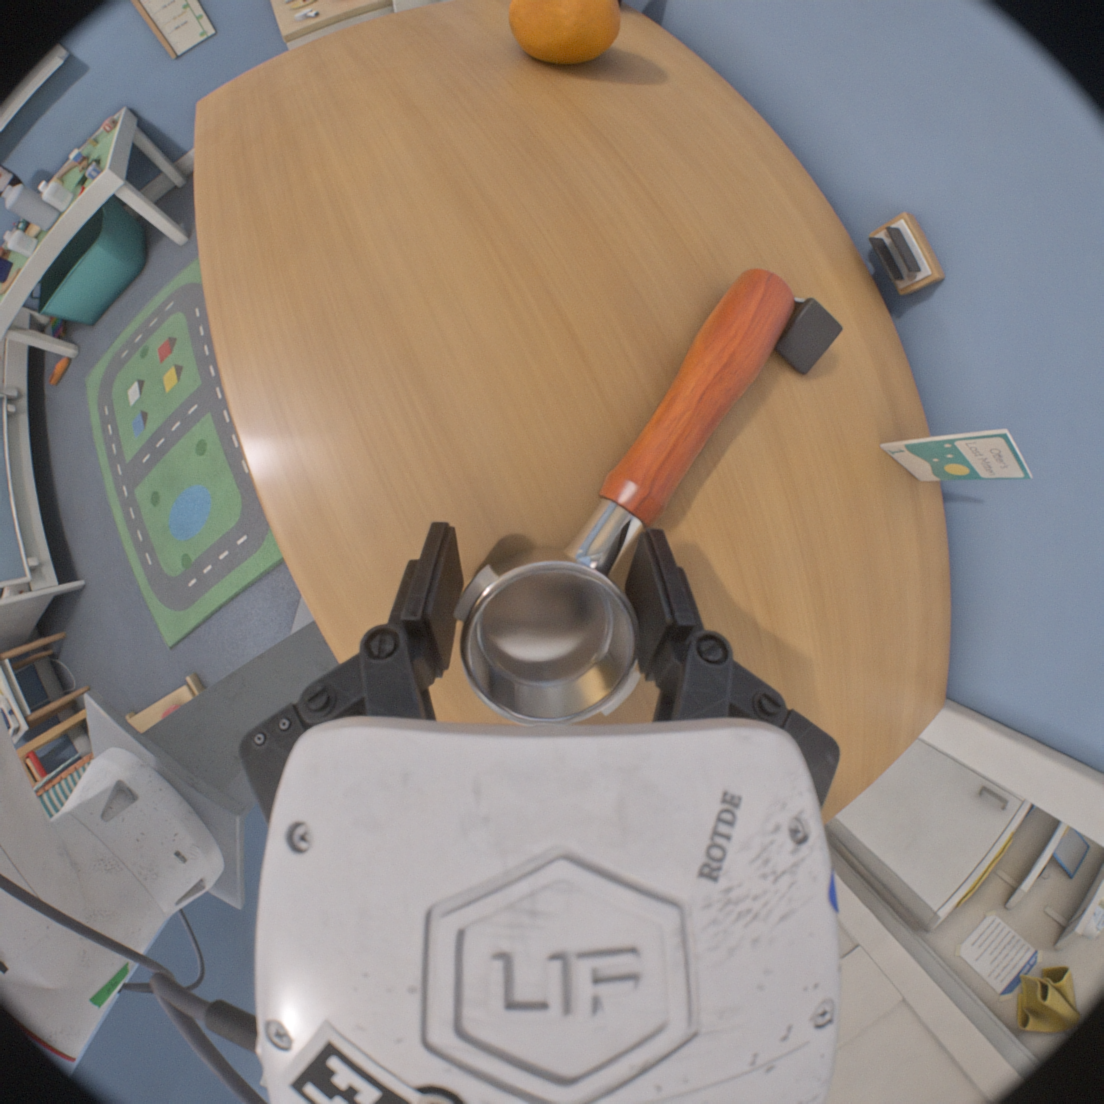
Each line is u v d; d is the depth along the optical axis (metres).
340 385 0.127
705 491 0.151
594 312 0.135
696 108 0.120
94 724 0.139
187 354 0.715
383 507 0.136
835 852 0.701
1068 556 0.088
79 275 0.384
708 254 0.137
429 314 0.128
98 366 0.634
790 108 0.109
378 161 0.110
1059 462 0.083
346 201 0.113
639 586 0.116
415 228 0.120
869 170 0.103
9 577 0.383
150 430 0.725
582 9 0.060
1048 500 0.097
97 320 0.593
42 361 0.536
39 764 0.372
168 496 0.767
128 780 0.128
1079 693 0.078
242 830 0.173
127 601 0.778
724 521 0.154
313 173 0.106
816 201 0.138
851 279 0.147
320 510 0.133
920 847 0.478
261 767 0.061
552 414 0.139
